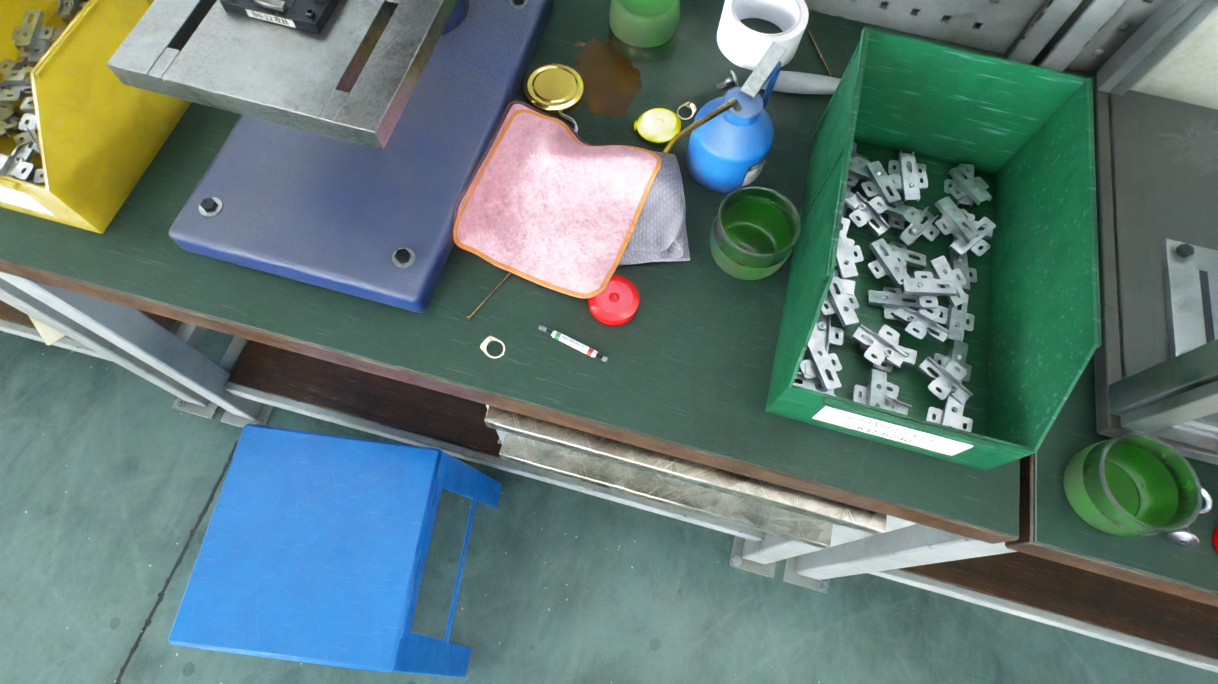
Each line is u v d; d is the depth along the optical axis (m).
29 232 0.679
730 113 0.659
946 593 1.203
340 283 0.640
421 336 0.654
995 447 0.558
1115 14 0.762
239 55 0.527
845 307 0.662
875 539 1.000
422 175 0.686
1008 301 0.658
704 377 0.651
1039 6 0.776
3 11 0.735
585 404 0.634
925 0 0.805
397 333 0.654
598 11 0.838
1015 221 0.686
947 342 0.673
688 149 0.732
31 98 0.689
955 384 0.637
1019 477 0.626
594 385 0.642
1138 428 0.601
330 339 0.648
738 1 0.807
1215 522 0.618
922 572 1.193
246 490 0.926
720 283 0.693
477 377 0.640
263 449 0.949
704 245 0.710
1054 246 0.605
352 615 0.870
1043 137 0.676
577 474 0.814
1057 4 0.757
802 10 0.790
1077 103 0.631
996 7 0.790
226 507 0.916
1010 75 0.643
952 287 0.663
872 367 0.659
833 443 0.630
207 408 1.416
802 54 0.825
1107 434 0.628
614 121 0.771
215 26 0.538
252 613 0.865
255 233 0.650
